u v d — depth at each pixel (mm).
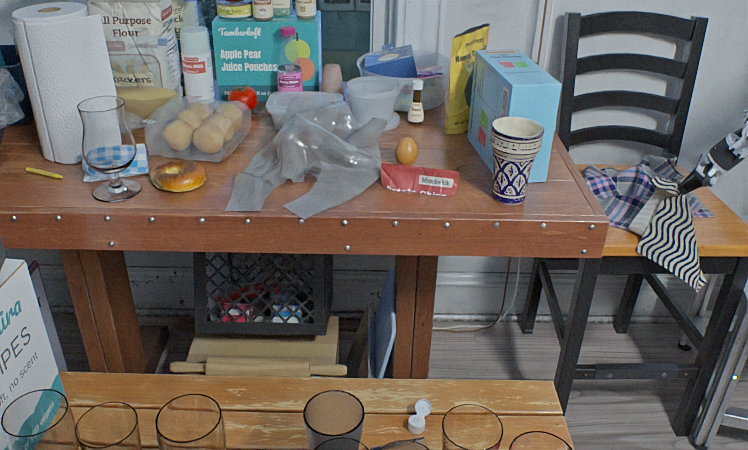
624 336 2083
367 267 2076
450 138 1400
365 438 1108
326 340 1745
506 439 1110
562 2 1665
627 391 1874
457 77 1359
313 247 1138
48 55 1163
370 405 1173
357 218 1109
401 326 1581
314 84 1550
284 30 1437
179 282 2084
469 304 2122
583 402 1836
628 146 1864
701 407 1821
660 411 1808
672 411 1808
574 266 1950
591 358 1993
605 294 2101
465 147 1362
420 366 1645
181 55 1503
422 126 1455
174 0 1489
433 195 1178
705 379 1627
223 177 1226
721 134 1843
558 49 1727
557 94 1144
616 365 1623
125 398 1175
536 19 1688
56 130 1234
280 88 1498
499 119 1138
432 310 1557
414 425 1110
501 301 2116
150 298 2117
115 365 1650
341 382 1222
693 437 1727
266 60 1520
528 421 1145
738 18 1679
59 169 1248
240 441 1097
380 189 1195
